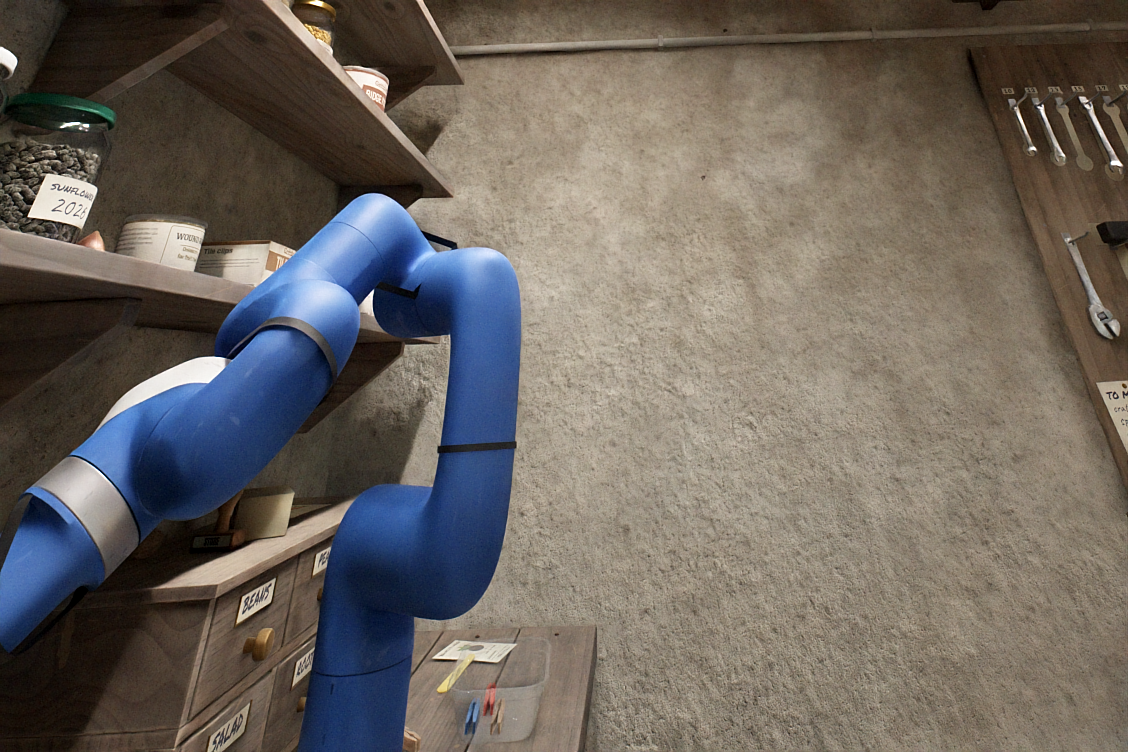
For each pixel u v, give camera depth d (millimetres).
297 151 1263
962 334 1480
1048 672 1213
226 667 713
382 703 518
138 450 441
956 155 1688
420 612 511
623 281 1566
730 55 1860
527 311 1541
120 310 605
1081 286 1492
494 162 1729
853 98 1779
